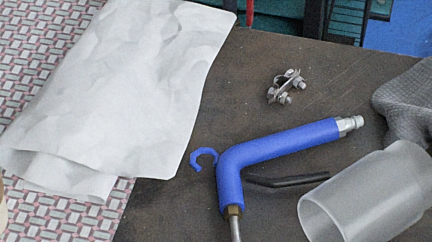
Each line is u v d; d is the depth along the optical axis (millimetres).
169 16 934
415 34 2144
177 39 907
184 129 854
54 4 972
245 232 779
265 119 862
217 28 922
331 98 878
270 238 774
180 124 858
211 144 843
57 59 917
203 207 797
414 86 882
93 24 907
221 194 784
